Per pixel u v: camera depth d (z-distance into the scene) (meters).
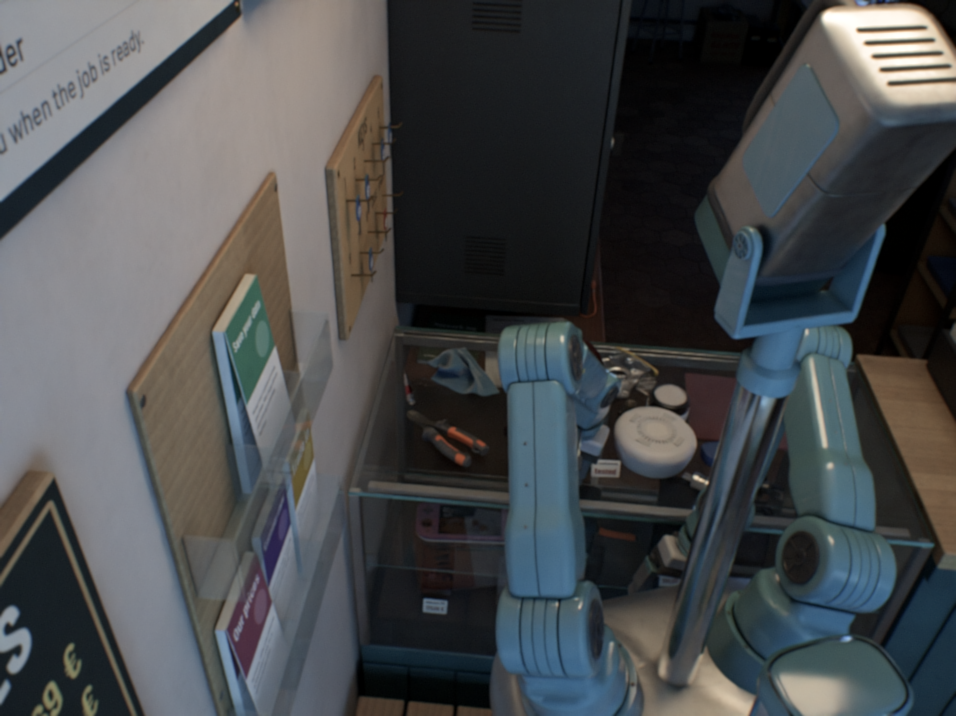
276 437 0.904
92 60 0.517
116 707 0.614
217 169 0.778
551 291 1.878
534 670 0.973
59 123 0.487
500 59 1.582
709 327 3.567
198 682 0.837
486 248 1.827
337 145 1.234
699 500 1.350
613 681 1.019
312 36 1.064
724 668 1.143
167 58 0.623
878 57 0.603
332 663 1.532
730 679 1.137
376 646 1.733
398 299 1.925
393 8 1.543
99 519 0.605
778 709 0.776
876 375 1.780
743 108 5.601
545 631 0.954
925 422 1.665
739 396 0.847
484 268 1.859
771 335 0.794
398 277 1.890
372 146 1.431
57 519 0.513
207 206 0.761
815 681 0.793
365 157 1.378
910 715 1.722
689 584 1.018
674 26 6.676
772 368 0.811
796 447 1.168
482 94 1.624
